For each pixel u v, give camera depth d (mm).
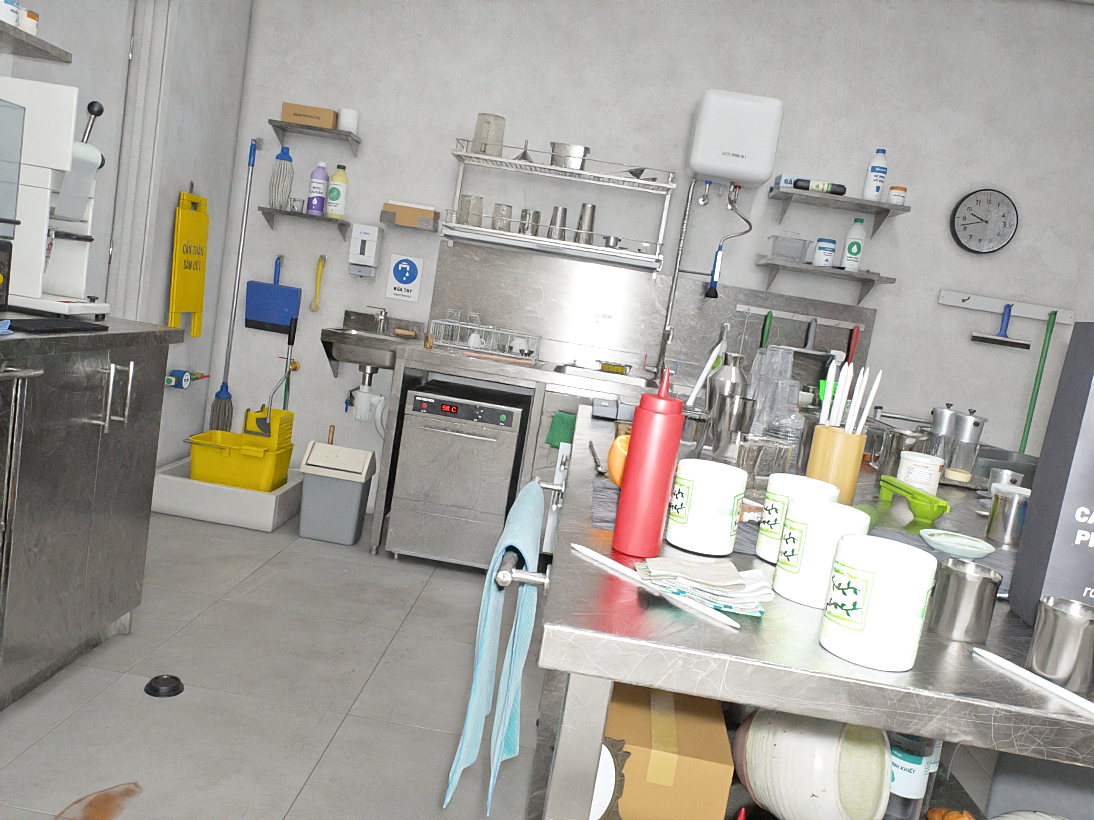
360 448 4218
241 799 1882
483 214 4057
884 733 1668
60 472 2043
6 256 2025
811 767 1554
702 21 3902
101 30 3284
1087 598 926
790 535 913
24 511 1931
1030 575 970
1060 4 3802
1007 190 3902
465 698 2507
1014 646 876
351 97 4034
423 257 4096
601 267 4046
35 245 2190
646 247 3813
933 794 1890
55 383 1966
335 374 4145
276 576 3217
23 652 2016
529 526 1081
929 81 3871
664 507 977
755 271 4009
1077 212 3894
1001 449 3148
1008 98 3858
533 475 3544
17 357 1757
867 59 3876
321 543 3678
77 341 1952
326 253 4122
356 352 3859
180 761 1983
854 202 3716
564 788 780
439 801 1991
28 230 2187
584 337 4087
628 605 811
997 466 2724
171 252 3647
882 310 3994
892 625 743
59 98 2145
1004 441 4025
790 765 1577
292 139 4072
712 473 1017
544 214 4039
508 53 3969
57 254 2382
